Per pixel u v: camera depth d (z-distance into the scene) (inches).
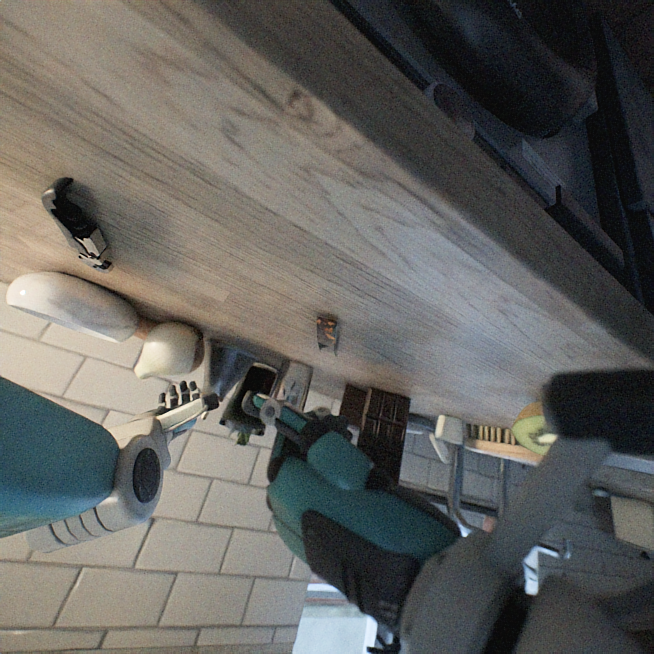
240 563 22.00
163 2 2.62
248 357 18.06
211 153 4.10
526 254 4.39
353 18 7.66
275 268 6.82
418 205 3.94
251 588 22.02
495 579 2.79
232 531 22.27
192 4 2.57
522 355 7.50
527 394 10.49
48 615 16.80
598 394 2.16
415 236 4.52
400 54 8.97
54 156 5.18
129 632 18.27
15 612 16.24
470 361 8.97
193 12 2.63
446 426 19.86
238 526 22.53
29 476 4.82
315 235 5.20
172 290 10.72
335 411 28.87
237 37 2.72
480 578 2.80
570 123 16.09
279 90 3.05
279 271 6.91
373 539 3.36
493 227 4.08
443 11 8.96
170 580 19.78
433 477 32.98
